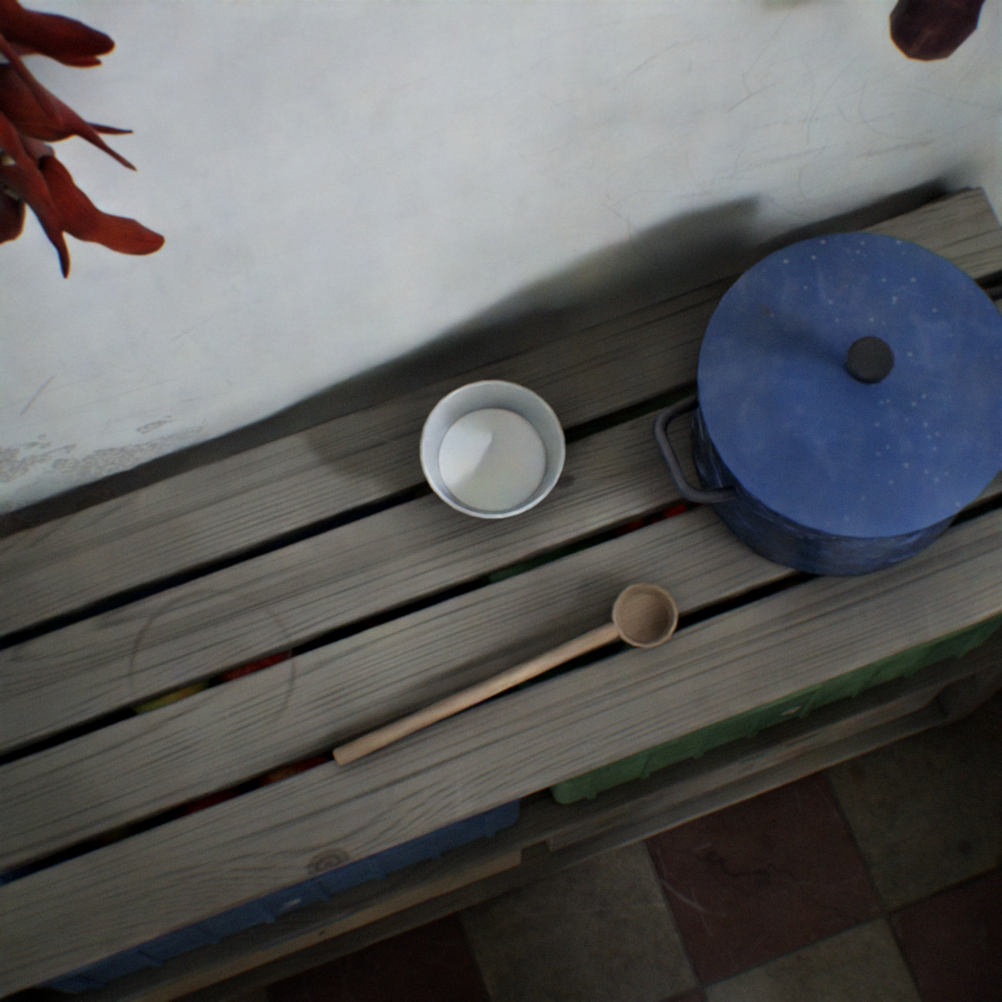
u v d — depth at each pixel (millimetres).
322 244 1295
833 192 1546
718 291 1558
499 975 2047
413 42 1103
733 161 1419
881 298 1404
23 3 939
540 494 1470
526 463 1496
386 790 1443
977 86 1459
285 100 1110
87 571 1490
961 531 1501
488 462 1496
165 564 1492
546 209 1375
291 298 1354
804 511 1370
